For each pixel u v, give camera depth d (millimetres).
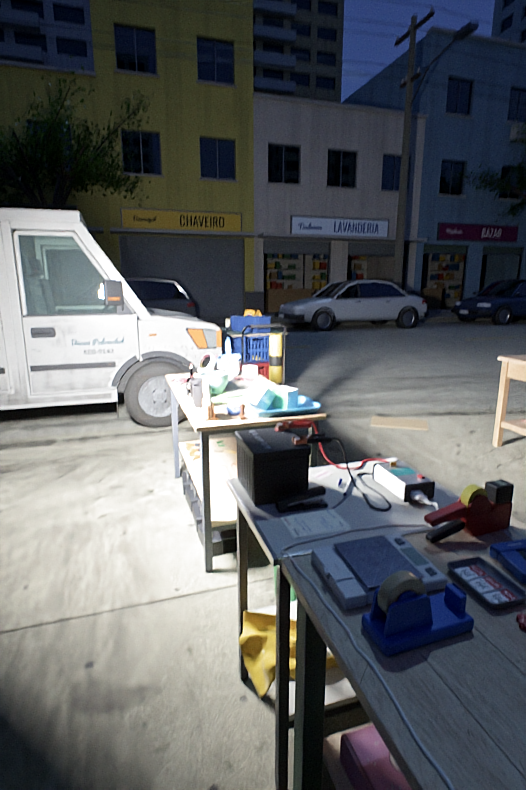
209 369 2881
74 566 2183
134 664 1620
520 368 3521
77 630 1780
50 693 1506
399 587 707
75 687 1528
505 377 3646
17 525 2554
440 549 986
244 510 1223
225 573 2130
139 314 3954
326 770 1267
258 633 1384
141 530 2502
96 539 2414
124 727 1390
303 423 1395
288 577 916
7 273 3586
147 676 1571
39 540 2405
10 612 1877
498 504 1039
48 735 1365
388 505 1246
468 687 649
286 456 1232
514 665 688
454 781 526
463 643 728
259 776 1252
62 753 1313
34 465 3400
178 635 1754
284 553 982
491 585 860
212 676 1571
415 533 1113
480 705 621
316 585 869
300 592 855
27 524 2565
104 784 1232
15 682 1547
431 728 589
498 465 3395
